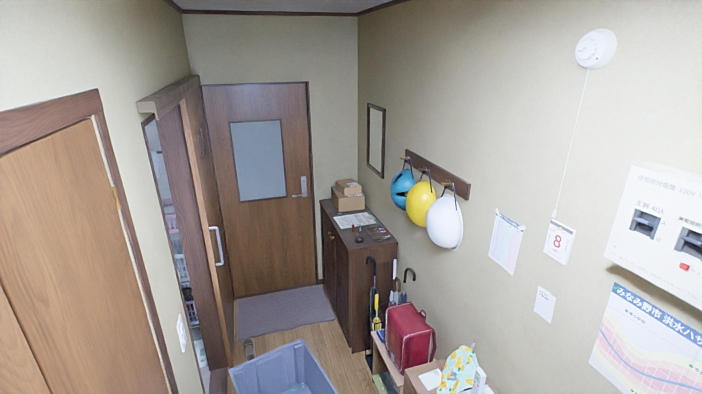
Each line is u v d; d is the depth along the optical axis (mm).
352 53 2763
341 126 2952
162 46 1619
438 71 1690
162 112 1199
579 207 1044
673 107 788
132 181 982
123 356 787
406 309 1997
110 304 753
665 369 863
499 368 1504
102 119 807
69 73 691
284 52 2620
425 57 1791
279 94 2751
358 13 2594
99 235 740
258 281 3302
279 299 3247
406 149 2095
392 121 2280
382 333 2205
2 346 435
